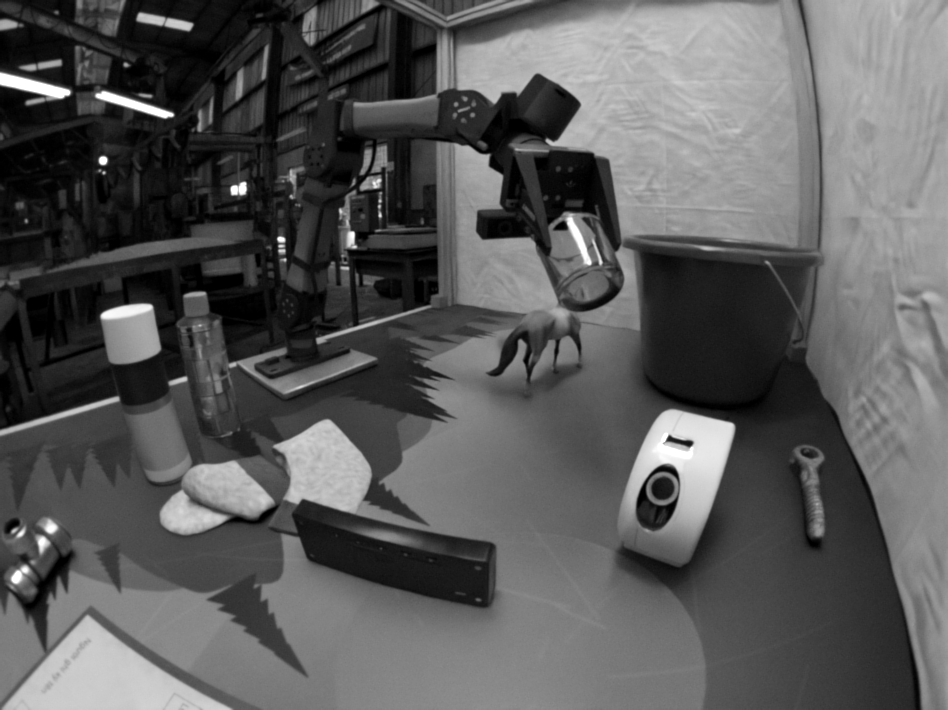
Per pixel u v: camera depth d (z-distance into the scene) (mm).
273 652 165
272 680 143
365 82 8021
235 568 232
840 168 463
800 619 151
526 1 868
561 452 434
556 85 413
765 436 405
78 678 69
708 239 691
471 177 1120
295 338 651
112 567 181
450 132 473
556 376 660
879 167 311
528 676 166
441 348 812
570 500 348
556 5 868
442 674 169
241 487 303
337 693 145
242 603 199
